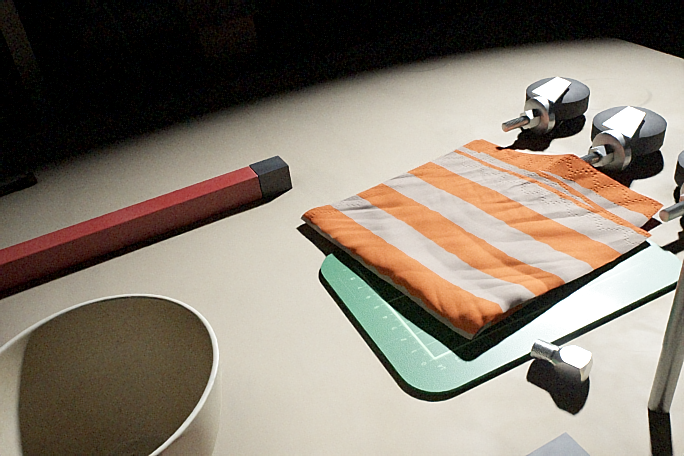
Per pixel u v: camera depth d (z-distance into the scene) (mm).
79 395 284
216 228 443
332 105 596
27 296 403
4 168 562
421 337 331
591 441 272
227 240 430
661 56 605
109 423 291
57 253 414
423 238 394
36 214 488
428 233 398
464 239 389
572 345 318
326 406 304
